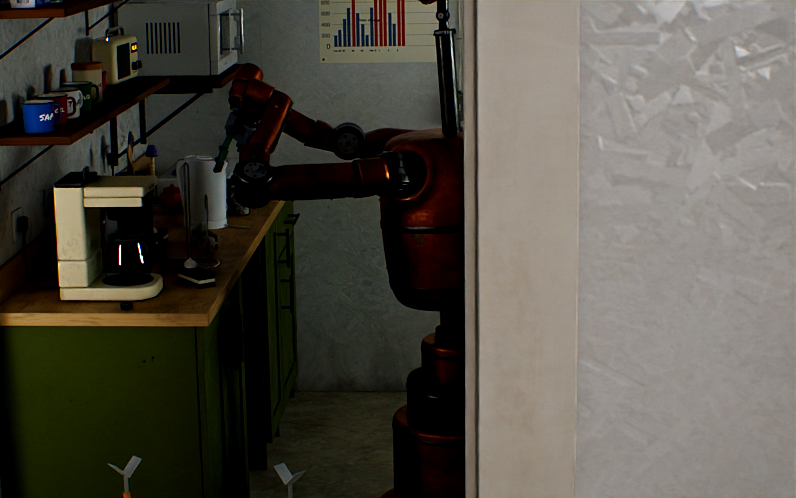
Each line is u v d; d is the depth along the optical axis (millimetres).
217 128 6324
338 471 5593
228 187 5641
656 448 1489
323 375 6505
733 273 1452
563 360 1464
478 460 1489
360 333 6461
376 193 4376
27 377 4254
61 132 4217
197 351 4216
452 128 4516
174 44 5657
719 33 1409
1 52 4358
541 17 1403
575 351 1462
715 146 1429
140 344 4218
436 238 4403
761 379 1470
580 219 1449
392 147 4472
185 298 4335
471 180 1446
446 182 4377
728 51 1411
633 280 1458
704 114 1424
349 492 5392
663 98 1423
